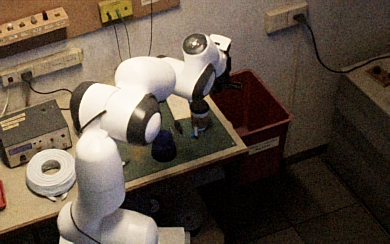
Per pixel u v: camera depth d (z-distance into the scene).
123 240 1.444
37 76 2.270
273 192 2.937
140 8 2.195
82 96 1.371
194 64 1.629
